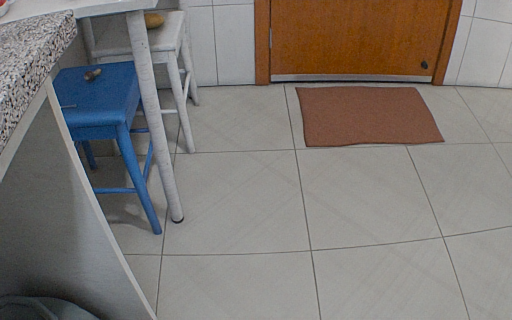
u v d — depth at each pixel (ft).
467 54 5.575
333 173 4.555
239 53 5.555
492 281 3.346
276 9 5.101
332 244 3.834
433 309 3.210
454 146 4.875
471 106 5.572
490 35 5.304
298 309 3.322
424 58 5.653
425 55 5.615
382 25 5.275
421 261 3.619
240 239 3.908
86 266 2.041
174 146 4.935
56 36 0.996
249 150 4.864
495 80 5.914
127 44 3.917
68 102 3.164
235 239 3.908
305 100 5.577
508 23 5.124
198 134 5.099
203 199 4.296
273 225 4.031
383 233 3.905
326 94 5.691
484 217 3.970
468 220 3.957
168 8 5.009
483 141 4.950
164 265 3.670
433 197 4.235
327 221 4.048
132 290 2.233
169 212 4.161
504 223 3.879
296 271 3.619
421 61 5.692
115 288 2.220
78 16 2.309
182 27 4.439
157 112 3.095
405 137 4.975
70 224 1.766
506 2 4.861
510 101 5.726
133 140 5.034
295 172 4.580
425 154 4.767
